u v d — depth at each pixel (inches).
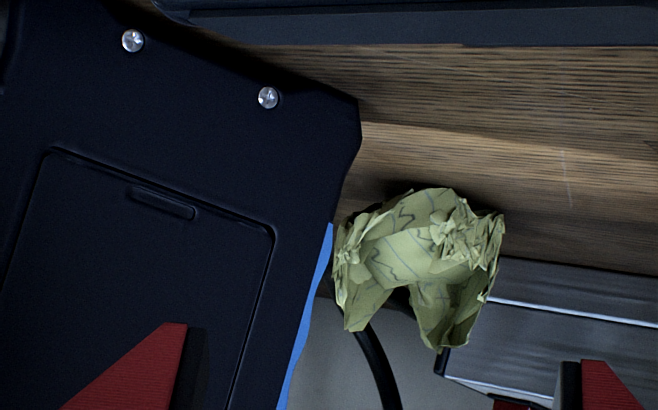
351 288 17.59
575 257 18.27
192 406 5.89
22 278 12.22
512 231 17.78
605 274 18.39
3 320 12.13
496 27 7.83
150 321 12.77
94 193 12.54
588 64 11.21
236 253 13.19
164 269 12.84
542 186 15.25
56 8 12.40
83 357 12.46
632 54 10.74
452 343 17.41
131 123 12.71
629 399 5.84
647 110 11.91
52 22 12.38
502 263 19.26
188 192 12.97
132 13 13.17
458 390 26.26
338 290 16.83
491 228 16.68
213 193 13.08
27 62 12.27
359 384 27.46
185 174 12.96
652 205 14.79
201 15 8.98
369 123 14.66
